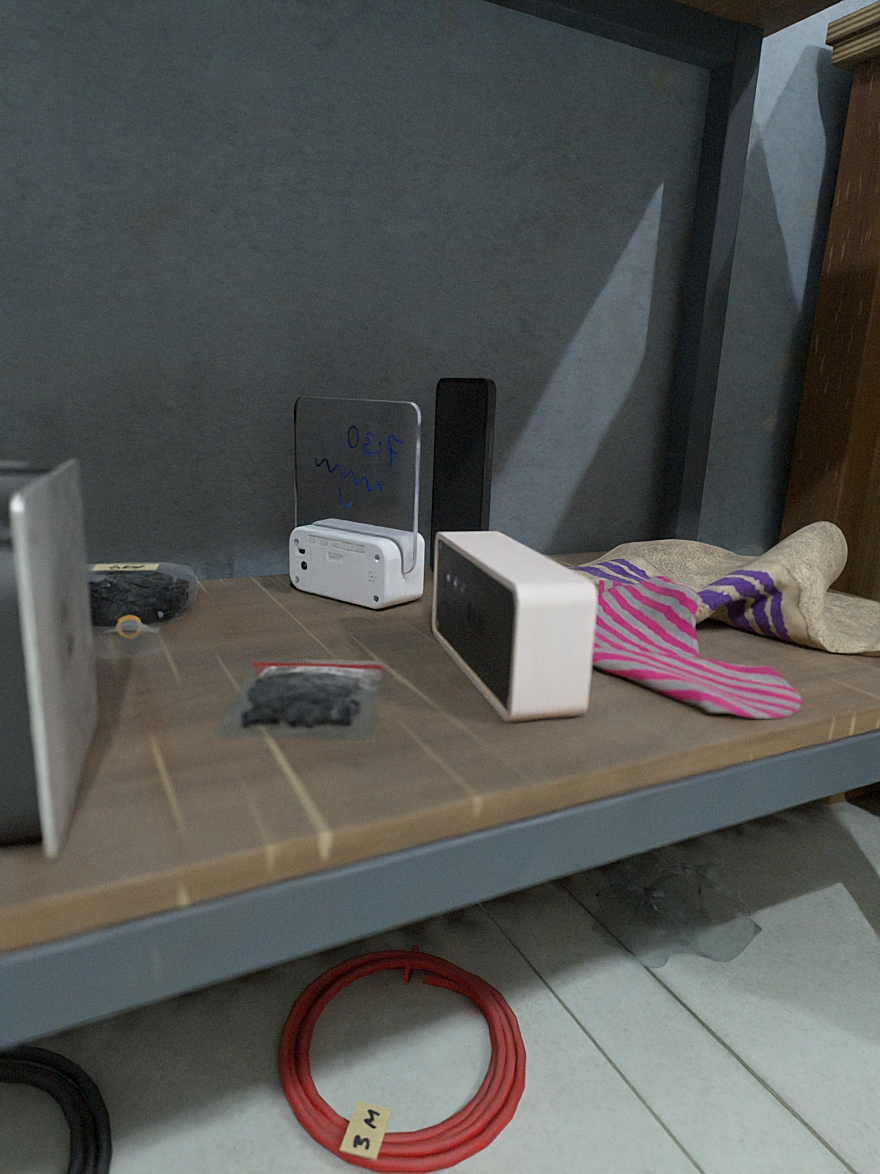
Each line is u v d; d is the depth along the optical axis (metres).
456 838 0.304
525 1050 0.551
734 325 0.839
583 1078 0.541
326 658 0.453
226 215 0.583
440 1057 0.553
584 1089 0.533
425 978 0.616
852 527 0.851
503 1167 0.478
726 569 0.619
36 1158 0.473
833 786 0.412
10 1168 0.467
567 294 0.734
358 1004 0.597
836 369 0.820
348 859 0.282
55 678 0.264
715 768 0.366
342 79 0.597
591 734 0.366
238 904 0.263
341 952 0.651
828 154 0.841
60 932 0.239
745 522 0.922
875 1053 0.574
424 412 0.696
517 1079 0.527
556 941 0.674
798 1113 0.523
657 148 0.741
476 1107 0.501
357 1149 0.466
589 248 0.733
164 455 0.603
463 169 0.658
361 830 0.282
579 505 0.802
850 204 0.793
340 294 0.636
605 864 0.788
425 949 0.658
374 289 0.648
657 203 0.756
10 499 0.246
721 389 0.853
